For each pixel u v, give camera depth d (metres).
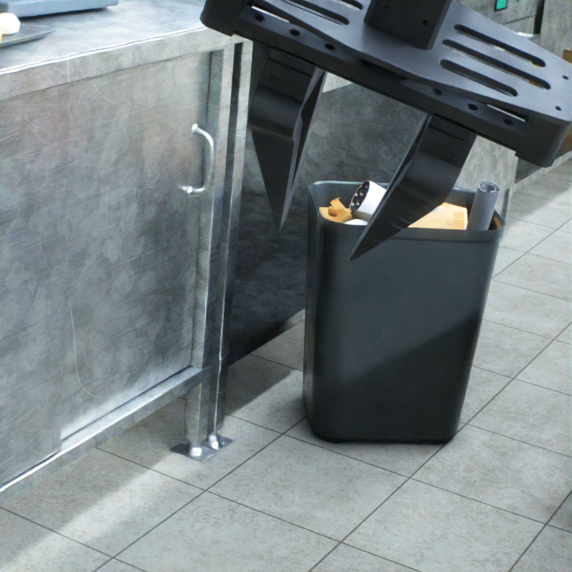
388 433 2.736
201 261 2.486
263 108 0.511
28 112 1.902
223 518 2.424
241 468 2.607
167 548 2.311
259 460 2.644
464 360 2.691
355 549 2.362
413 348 2.659
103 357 2.287
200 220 2.460
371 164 3.444
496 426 2.874
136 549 2.299
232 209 2.503
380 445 2.748
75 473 2.528
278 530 2.401
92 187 2.130
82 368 2.238
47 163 1.974
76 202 2.102
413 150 0.547
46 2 2.139
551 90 0.496
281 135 0.519
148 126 2.227
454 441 2.792
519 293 3.659
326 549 2.354
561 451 2.785
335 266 2.575
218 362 2.617
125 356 2.350
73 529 2.340
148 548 2.306
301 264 3.154
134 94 2.166
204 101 2.364
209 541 2.346
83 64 1.929
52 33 2.034
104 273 2.224
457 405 2.740
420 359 2.672
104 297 2.243
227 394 2.912
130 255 2.281
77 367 2.224
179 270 2.439
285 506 2.484
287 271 3.101
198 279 2.501
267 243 3.273
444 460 2.708
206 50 2.273
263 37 0.501
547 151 0.495
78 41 1.988
